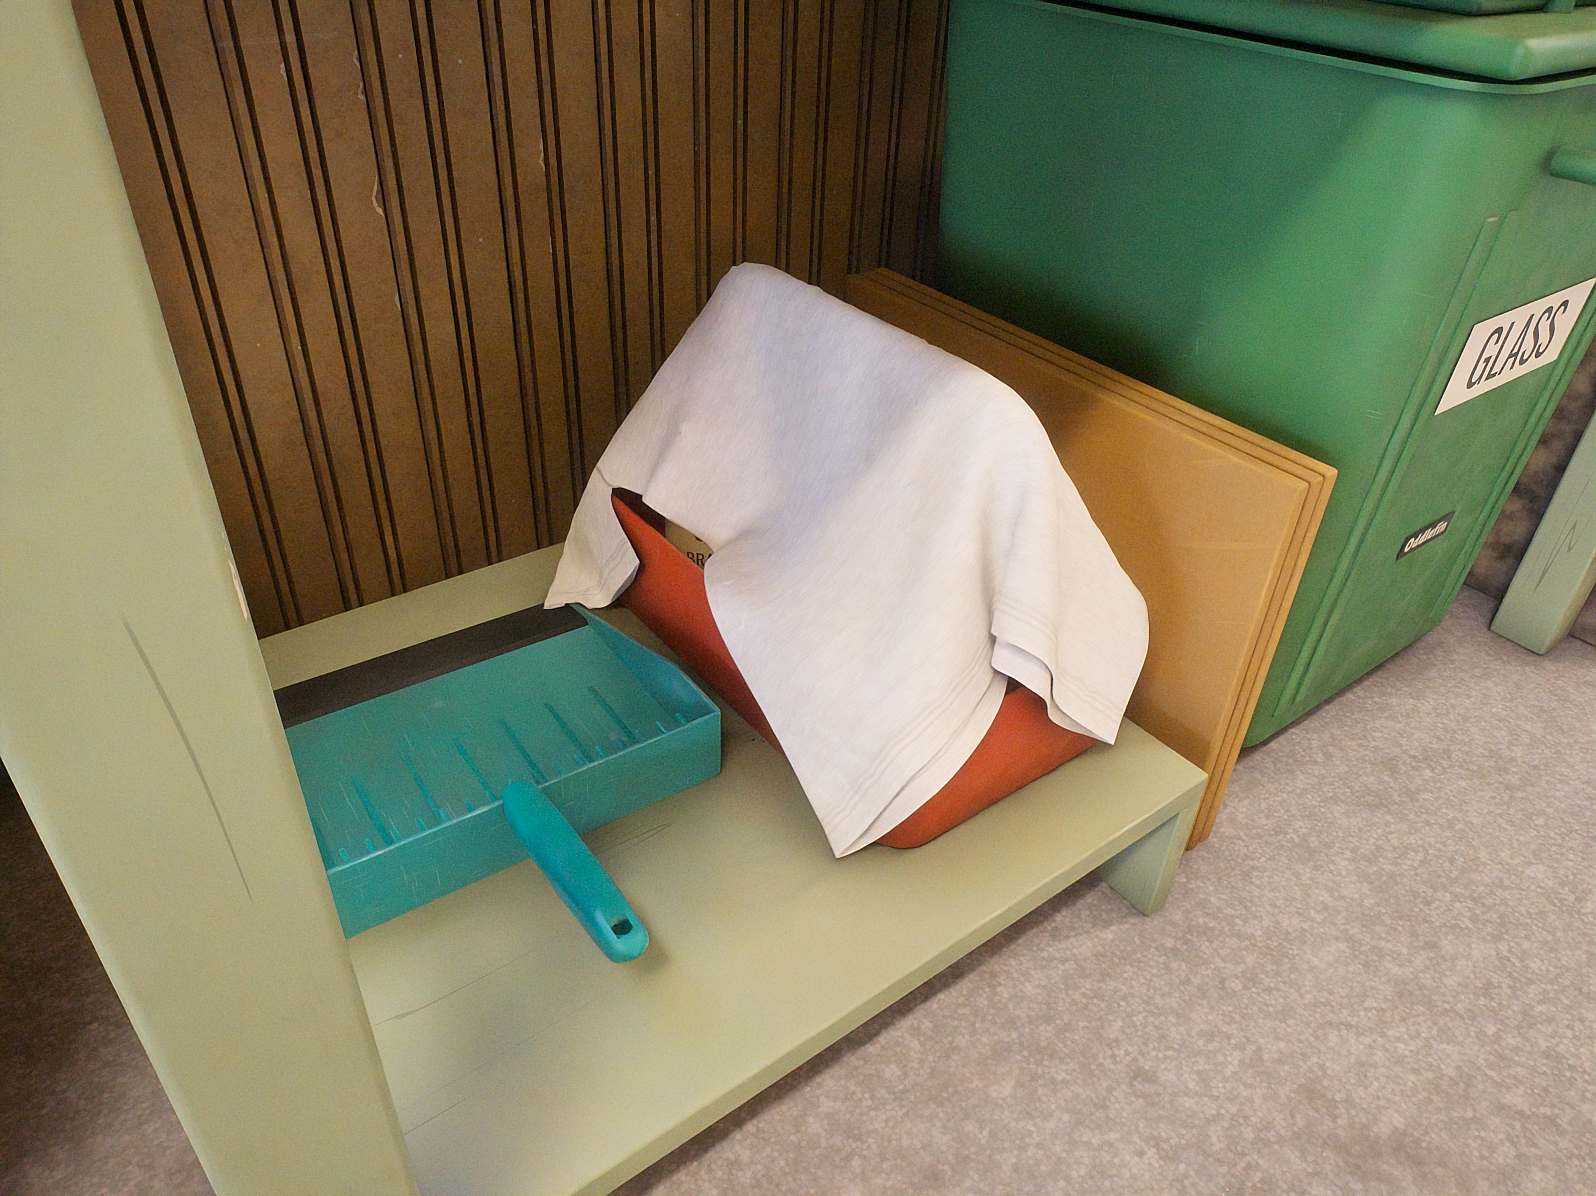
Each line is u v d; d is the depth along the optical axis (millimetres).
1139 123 703
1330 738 909
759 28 874
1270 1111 640
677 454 704
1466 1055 675
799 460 674
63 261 186
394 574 908
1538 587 995
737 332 701
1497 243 629
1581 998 713
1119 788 678
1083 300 788
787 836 633
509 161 803
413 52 731
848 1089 639
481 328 852
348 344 796
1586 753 908
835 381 641
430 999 537
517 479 935
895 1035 669
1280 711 824
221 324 742
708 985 551
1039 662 565
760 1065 517
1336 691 891
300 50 695
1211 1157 616
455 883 588
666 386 728
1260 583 660
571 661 746
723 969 559
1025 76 759
